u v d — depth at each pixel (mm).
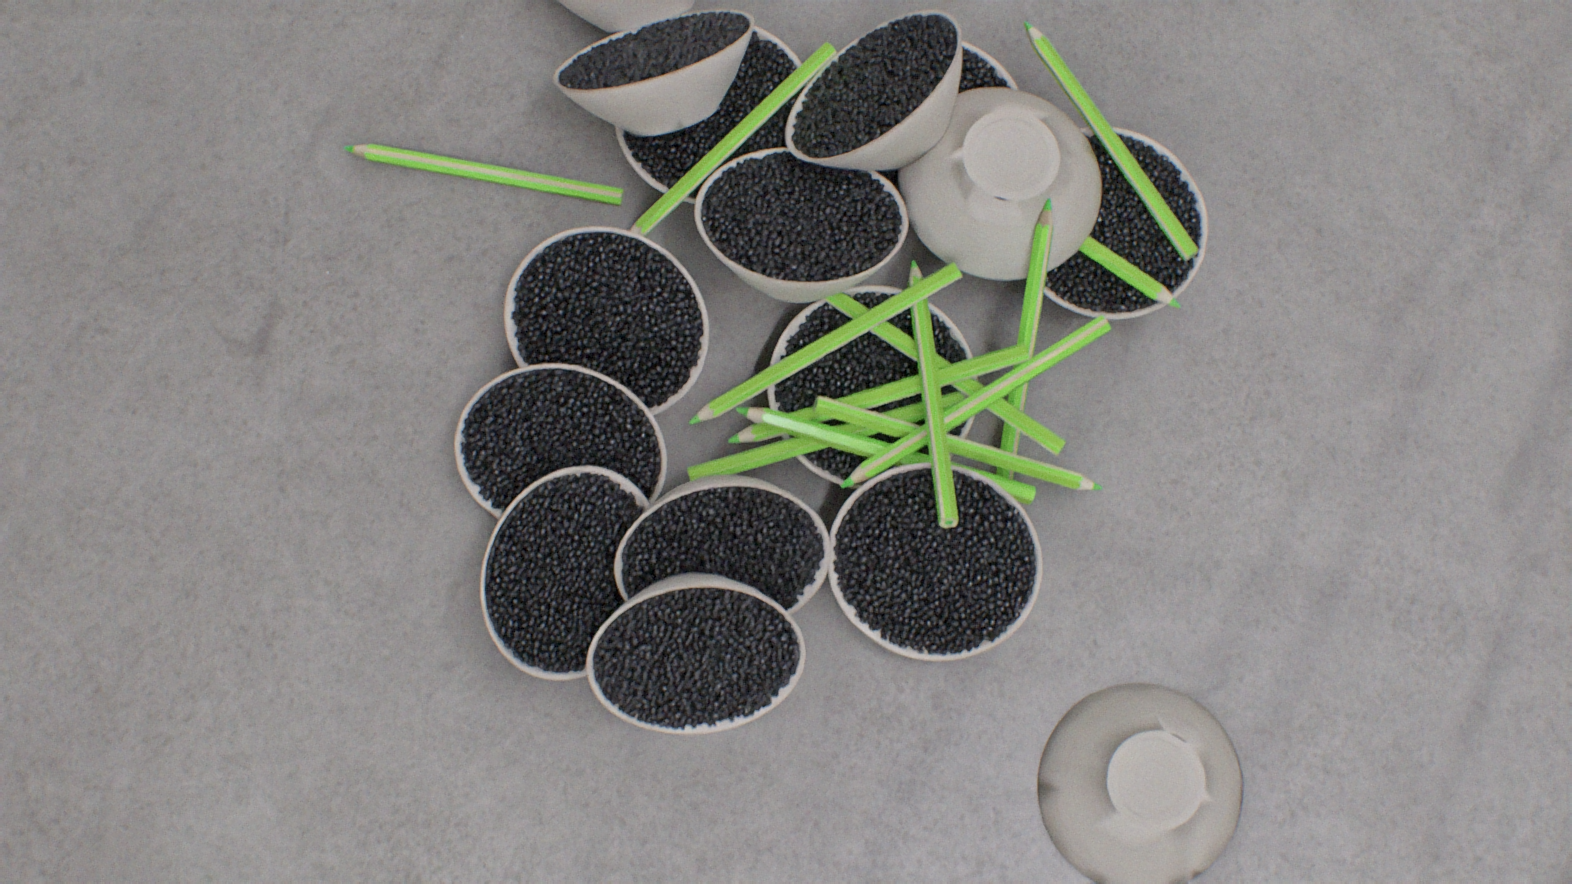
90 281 1152
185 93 1182
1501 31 1213
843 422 1096
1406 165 1189
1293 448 1144
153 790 1081
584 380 1063
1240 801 1089
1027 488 1090
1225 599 1121
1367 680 1111
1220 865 1085
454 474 1129
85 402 1134
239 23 1194
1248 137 1190
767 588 1089
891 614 1087
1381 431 1147
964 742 1099
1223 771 1071
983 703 1104
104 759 1085
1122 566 1124
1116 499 1134
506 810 1084
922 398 1067
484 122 1181
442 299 1154
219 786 1083
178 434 1131
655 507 1034
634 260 1079
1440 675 1113
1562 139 1196
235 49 1190
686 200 1127
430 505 1124
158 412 1134
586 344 1106
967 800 1091
